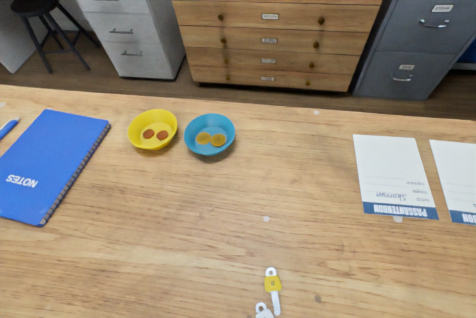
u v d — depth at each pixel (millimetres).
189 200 407
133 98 536
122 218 396
